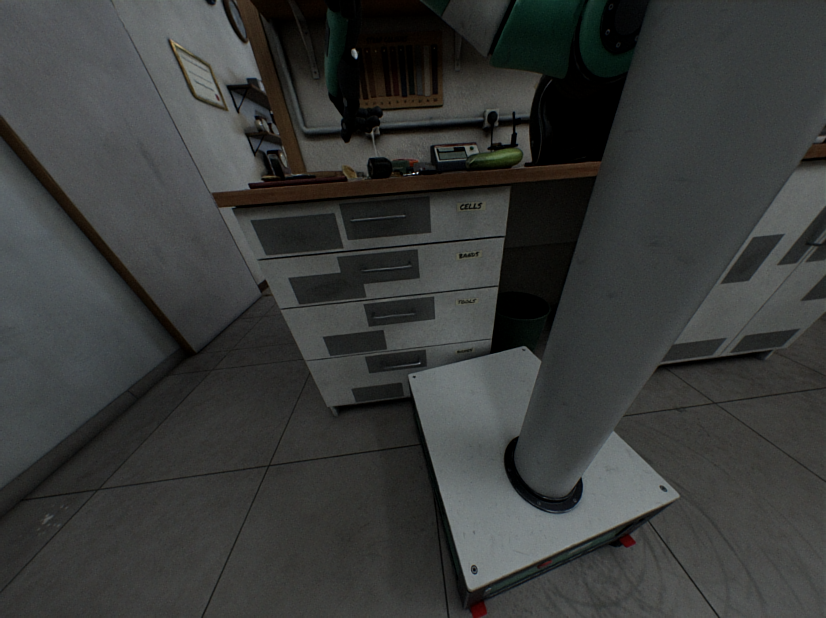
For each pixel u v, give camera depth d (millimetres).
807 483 690
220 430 977
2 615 575
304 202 531
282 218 544
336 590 572
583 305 250
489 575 377
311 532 671
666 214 175
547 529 420
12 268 836
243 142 2212
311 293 655
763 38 124
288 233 563
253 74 2509
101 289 1071
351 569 602
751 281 799
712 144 149
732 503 662
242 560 630
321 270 621
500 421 606
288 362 1322
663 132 161
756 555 575
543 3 249
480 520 437
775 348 1025
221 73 2019
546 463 395
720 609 511
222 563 628
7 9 860
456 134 983
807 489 678
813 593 520
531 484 452
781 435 809
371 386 889
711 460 758
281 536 668
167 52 1534
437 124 941
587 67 272
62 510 762
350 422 967
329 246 590
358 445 881
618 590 543
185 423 1018
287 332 1592
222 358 1395
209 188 1751
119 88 1192
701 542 600
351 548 636
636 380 259
